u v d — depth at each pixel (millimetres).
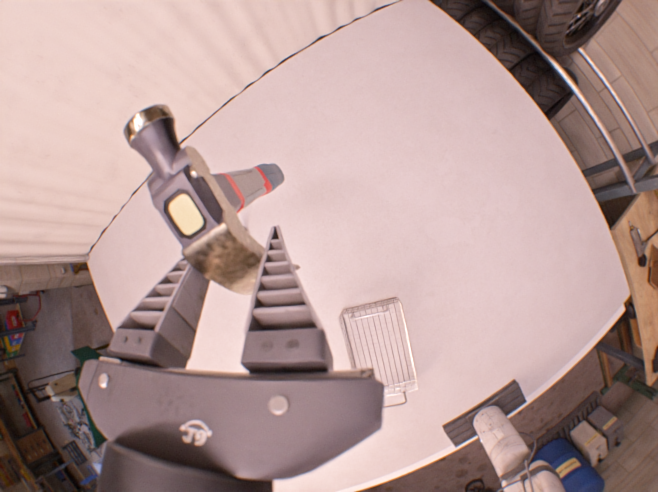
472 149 619
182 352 108
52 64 256
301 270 689
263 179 264
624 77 523
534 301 584
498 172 607
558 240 573
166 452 55
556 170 573
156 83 507
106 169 613
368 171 664
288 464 55
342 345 669
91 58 320
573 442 1094
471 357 612
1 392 2077
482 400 600
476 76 614
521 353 586
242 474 53
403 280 647
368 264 662
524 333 587
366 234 663
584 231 555
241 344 716
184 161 111
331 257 677
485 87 610
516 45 719
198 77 582
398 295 648
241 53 590
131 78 442
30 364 2379
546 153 579
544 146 580
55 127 374
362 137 668
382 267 656
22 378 2551
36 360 2299
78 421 2087
